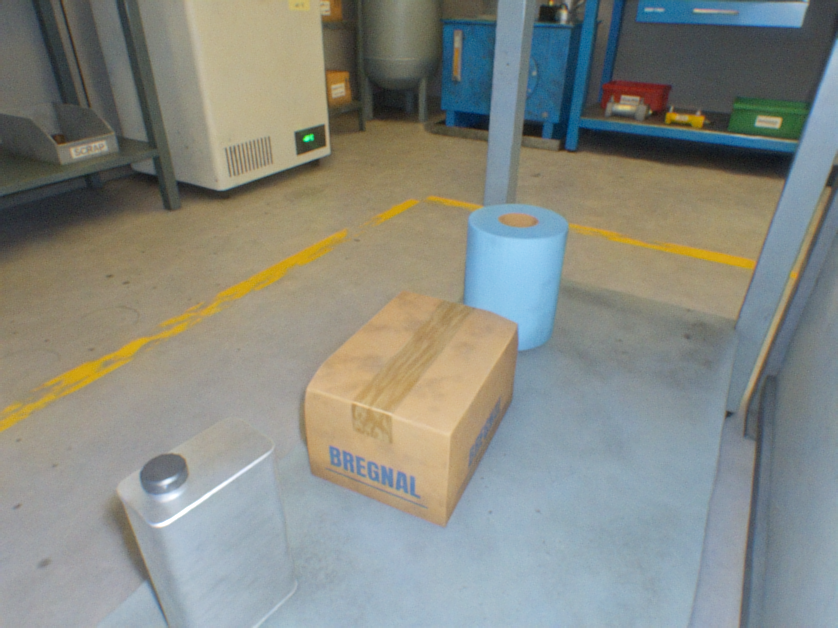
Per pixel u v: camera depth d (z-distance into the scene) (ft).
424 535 1.998
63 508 2.849
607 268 5.388
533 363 2.927
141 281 5.042
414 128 10.692
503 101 3.345
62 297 4.768
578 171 8.271
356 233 6.085
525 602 1.784
